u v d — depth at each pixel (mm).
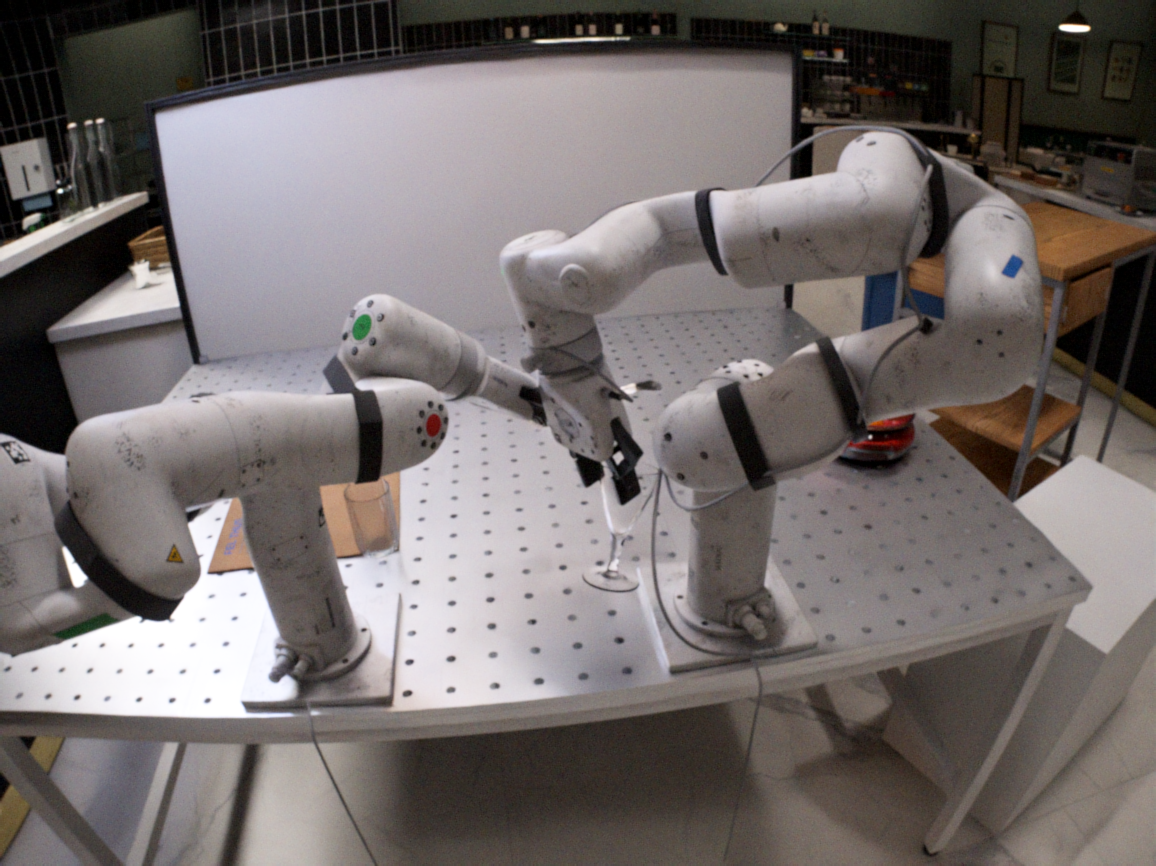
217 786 1427
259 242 1646
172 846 1263
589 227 673
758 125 1664
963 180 534
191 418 486
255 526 686
